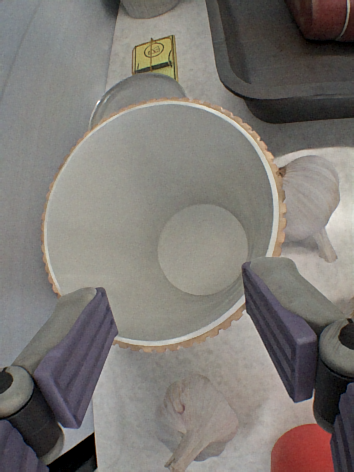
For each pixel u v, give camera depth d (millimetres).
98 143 124
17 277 156
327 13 151
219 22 169
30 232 170
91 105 247
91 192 140
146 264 192
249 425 171
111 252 158
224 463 169
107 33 276
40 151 181
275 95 146
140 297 151
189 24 254
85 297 66
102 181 142
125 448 194
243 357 183
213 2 175
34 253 173
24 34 155
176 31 257
